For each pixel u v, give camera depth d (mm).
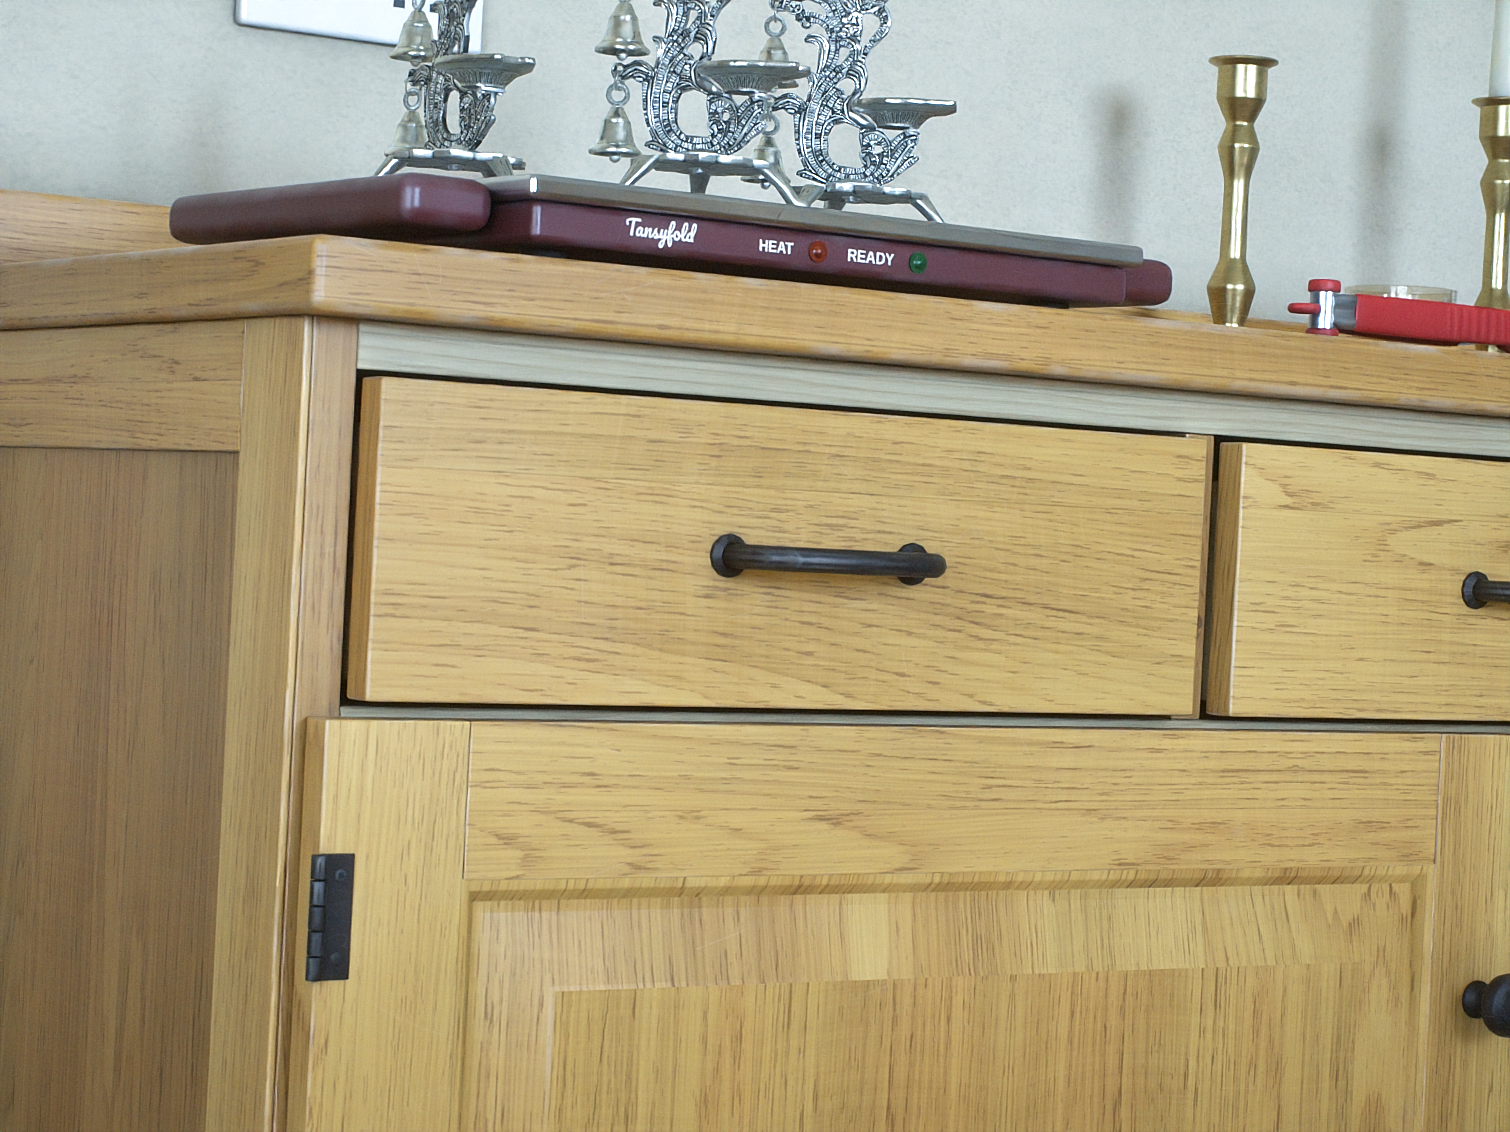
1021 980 1563
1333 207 2281
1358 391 1652
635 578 1441
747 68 1546
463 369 1413
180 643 1467
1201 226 2218
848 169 1672
